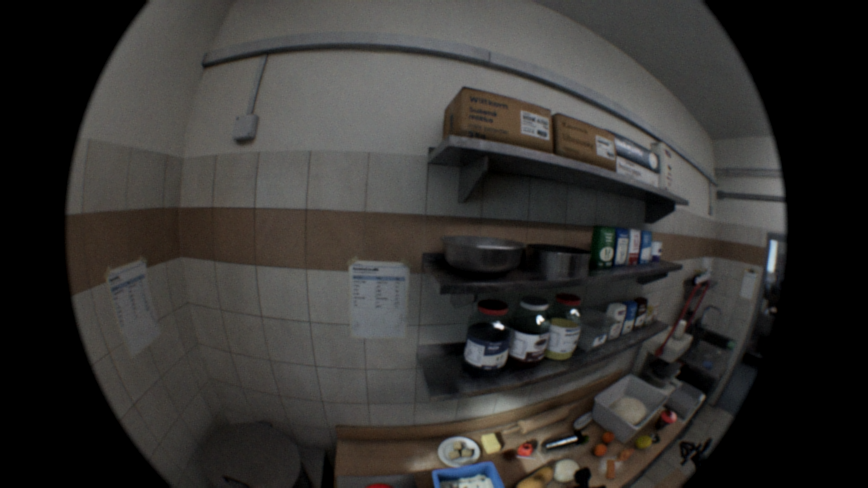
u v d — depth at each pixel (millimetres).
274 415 813
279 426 822
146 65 280
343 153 778
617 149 779
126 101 257
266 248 759
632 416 735
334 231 800
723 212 1338
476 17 804
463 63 819
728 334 1042
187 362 608
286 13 655
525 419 943
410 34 769
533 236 935
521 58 858
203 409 602
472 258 637
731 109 715
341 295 824
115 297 289
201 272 708
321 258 800
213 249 715
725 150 1196
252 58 661
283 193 754
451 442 883
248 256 747
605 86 958
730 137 1062
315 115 748
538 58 872
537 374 721
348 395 866
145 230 464
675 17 430
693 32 423
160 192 535
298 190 763
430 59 796
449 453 796
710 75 616
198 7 374
